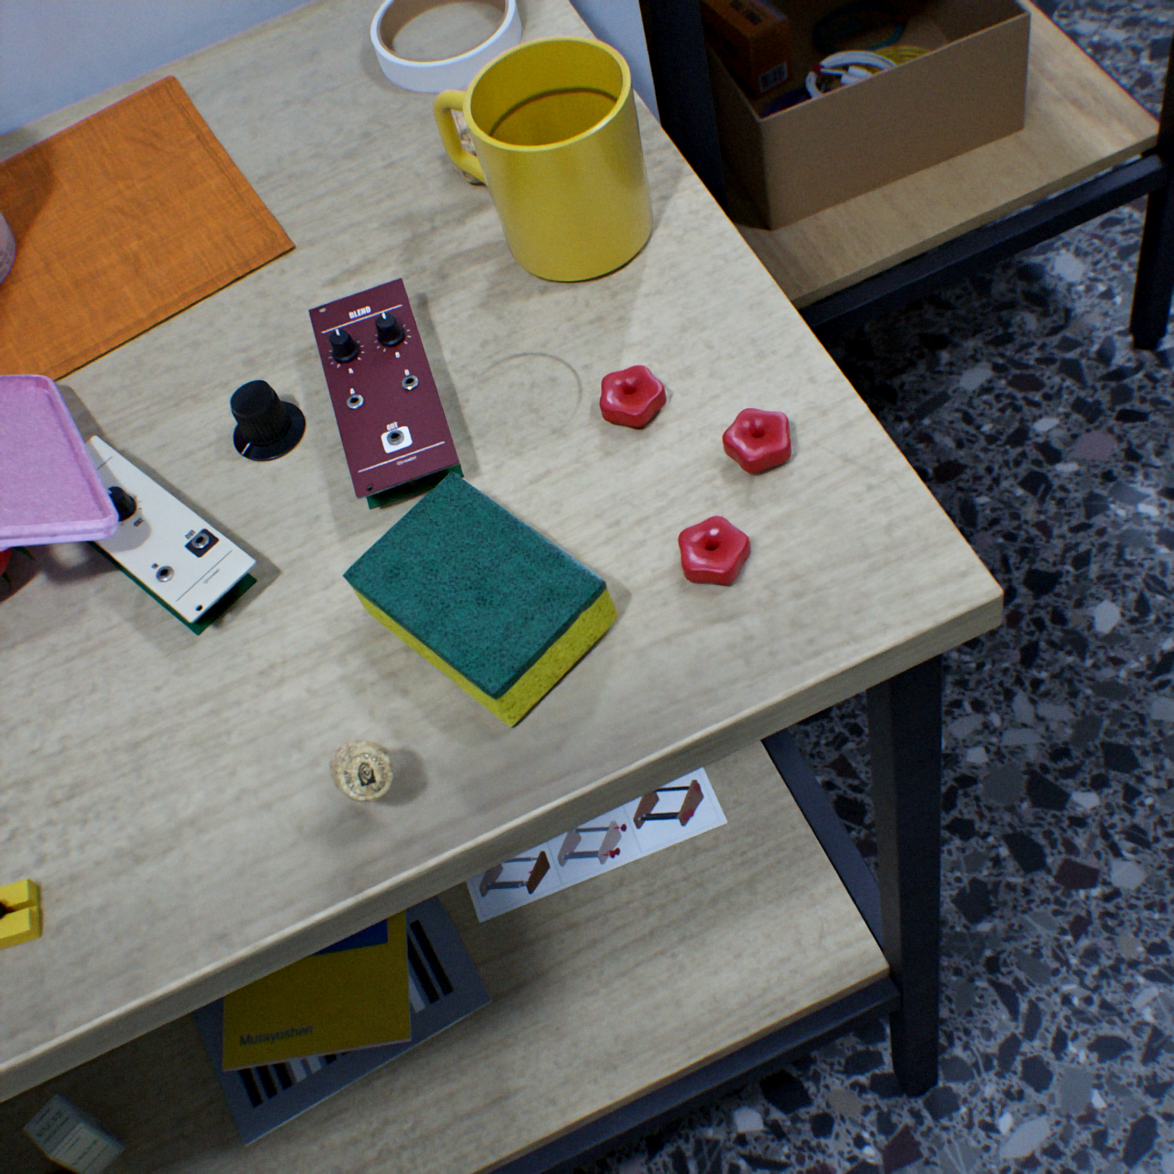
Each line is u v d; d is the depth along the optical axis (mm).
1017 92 1552
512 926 1228
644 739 658
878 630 666
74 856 679
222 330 839
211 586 712
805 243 1565
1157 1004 1398
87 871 674
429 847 649
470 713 681
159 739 704
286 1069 1194
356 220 867
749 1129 1405
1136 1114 1352
